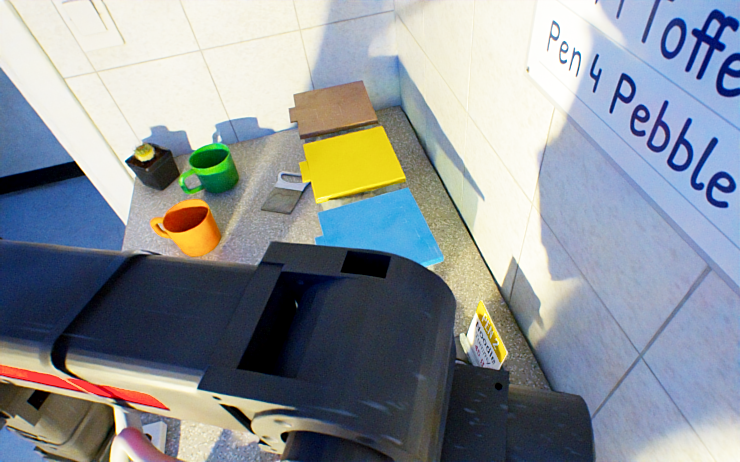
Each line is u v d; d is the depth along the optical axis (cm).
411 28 81.0
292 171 92.0
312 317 14.2
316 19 87.1
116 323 15.6
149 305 15.9
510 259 62.0
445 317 15.3
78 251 18.4
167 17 80.1
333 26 89.0
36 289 17.3
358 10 88.0
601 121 33.0
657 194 29.3
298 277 15.4
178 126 95.7
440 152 83.1
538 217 50.3
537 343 60.1
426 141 91.5
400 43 91.8
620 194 35.2
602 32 30.5
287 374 13.1
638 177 30.7
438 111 77.7
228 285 16.0
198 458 56.0
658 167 28.6
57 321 16.0
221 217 84.8
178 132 96.6
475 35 54.5
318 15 86.7
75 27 76.9
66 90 83.3
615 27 29.2
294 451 12.7
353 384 12.3
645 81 27.8
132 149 96.7
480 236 72.5
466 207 75.9
